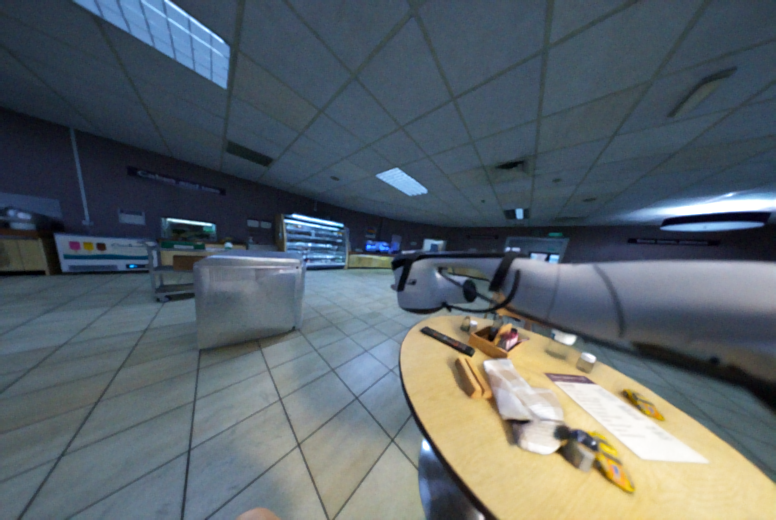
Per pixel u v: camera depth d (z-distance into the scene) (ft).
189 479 1.826
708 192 7.610
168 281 8.189
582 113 4.360
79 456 1.915
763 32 2.651
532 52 3.202
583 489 0.814
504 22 2.836
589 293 0.489
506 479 0.821
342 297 8.485
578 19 2.714
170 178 10.029
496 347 1.777
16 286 5.986
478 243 22.368
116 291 6.431
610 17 2.658
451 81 3.893
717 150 5.123
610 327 0.469
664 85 3.526
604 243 15.155
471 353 1.783
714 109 3.912
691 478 0.904
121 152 8.726
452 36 3.088
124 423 2.270
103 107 6.087
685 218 9.354
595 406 1.305
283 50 3.610
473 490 0.771
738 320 0.349
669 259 13.012
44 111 6.672
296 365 3.624
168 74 4.468
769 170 5.770
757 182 6.504
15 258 6.741
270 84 4.452
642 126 4.559
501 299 4.092
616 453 0.935
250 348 4.011
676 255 12.810
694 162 5.751
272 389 2.999
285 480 1.893
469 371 1.452
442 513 1.745
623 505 0.772
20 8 3.341
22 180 7.245
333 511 1.710
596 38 2.916
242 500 1.720
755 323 0.339
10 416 2.218
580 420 1.180
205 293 3.502
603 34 2.858
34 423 2.171
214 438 2.208
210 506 1.662
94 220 8.632
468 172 8.045
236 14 3.103
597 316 0.475
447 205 13.874
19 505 1.557
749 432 3.126
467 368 1.488
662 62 3.163
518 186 8.990
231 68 4.121
